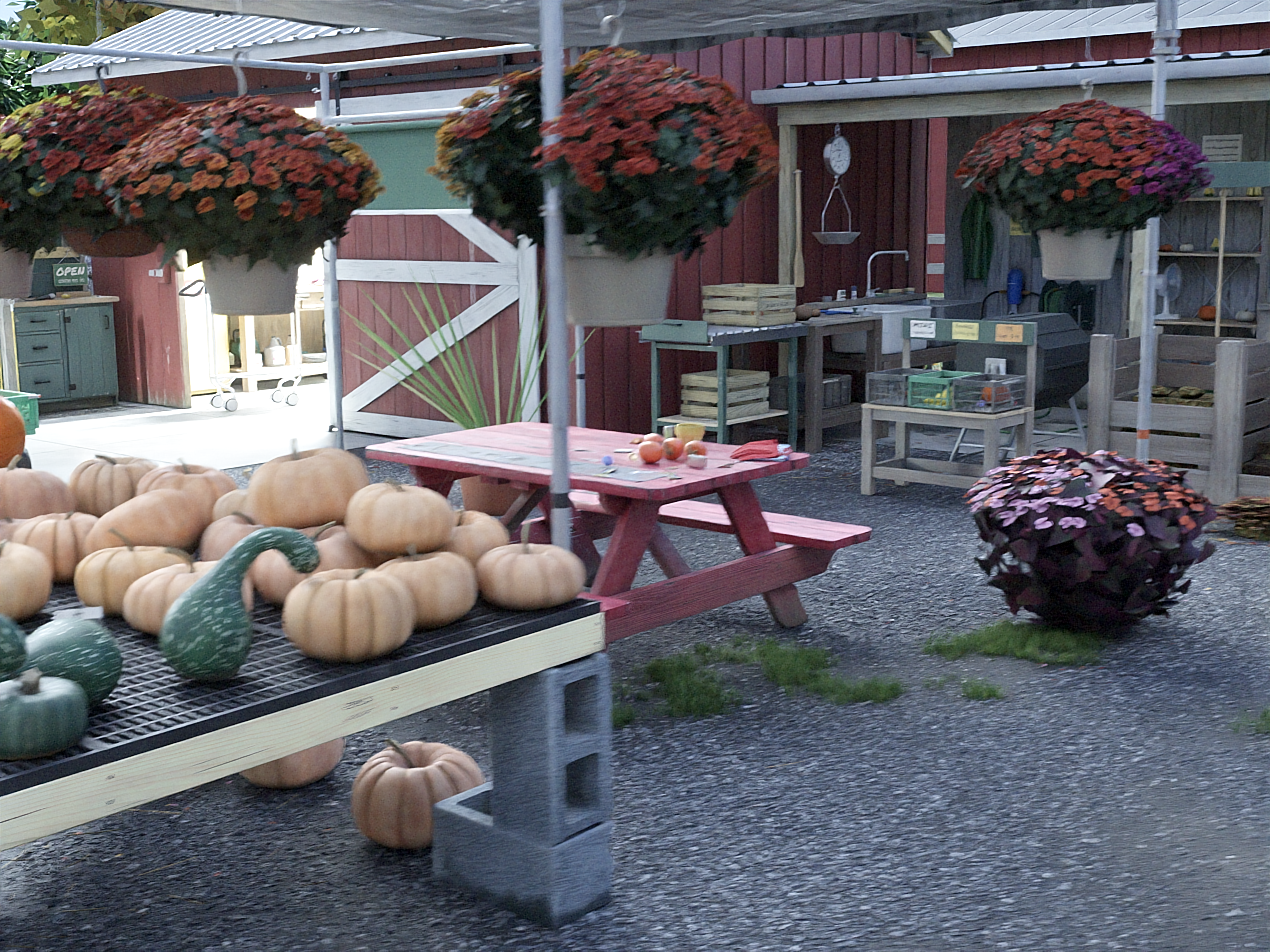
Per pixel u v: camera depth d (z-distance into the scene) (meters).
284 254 4.037
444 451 5.552
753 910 3.479
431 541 3.288
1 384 11.695
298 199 3.957
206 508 4.095
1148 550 5.519
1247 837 3.851
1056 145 5.196
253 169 3.857
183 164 3.784
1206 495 8.122
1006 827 3.915
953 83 9.423
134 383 12.831
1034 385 8.181
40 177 4.215
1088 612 5.575
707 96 3.376
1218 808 4.021
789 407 9.742
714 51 10.267
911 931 3.371
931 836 3.876
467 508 8.029
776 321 9.584
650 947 3.310
